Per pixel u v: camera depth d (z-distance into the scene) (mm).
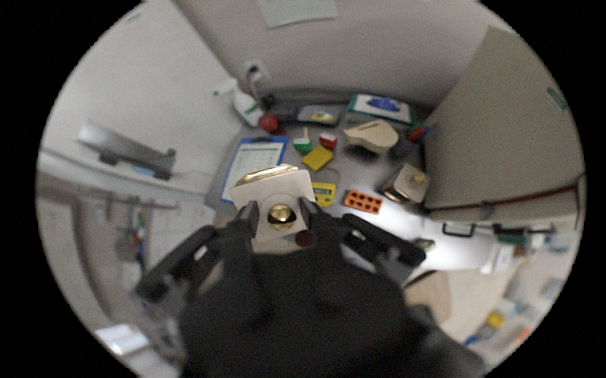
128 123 103
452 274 753
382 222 305
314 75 341
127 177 151
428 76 188
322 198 311
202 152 396
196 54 145
